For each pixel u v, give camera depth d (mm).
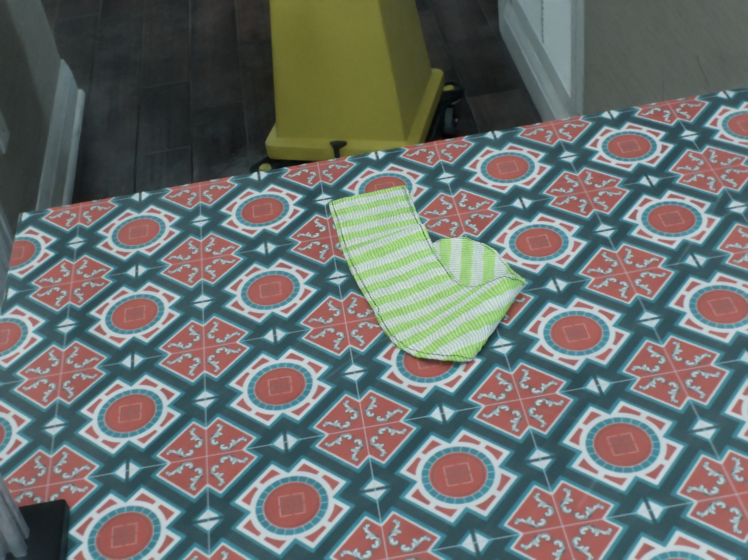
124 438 729
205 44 2872
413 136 2150
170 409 745
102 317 827
